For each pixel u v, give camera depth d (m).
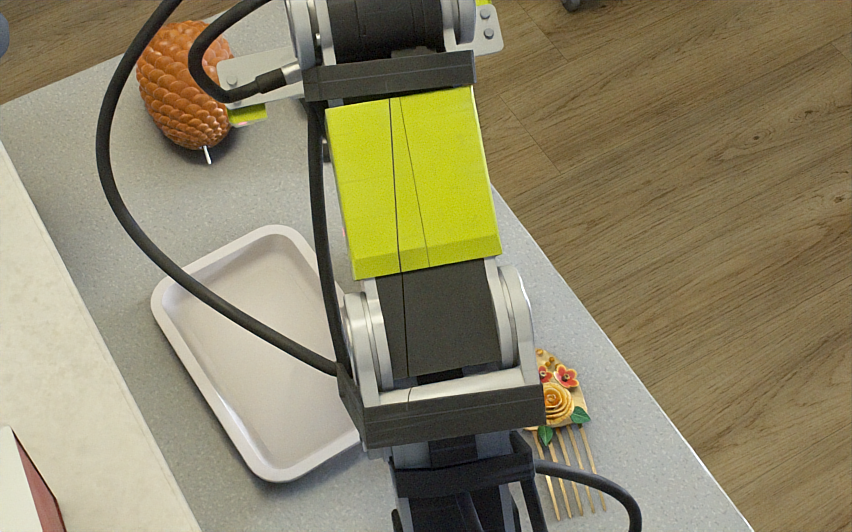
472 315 0.586
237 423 0.956
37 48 2.388
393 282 0.583
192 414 0.982
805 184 2.197
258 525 0.934
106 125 0.692
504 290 0.583
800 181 2.200
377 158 0.582
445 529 0.669
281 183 1.096
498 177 2.215
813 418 1.965
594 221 2.163
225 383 0.994
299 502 0.943
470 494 0.666
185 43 1.067
